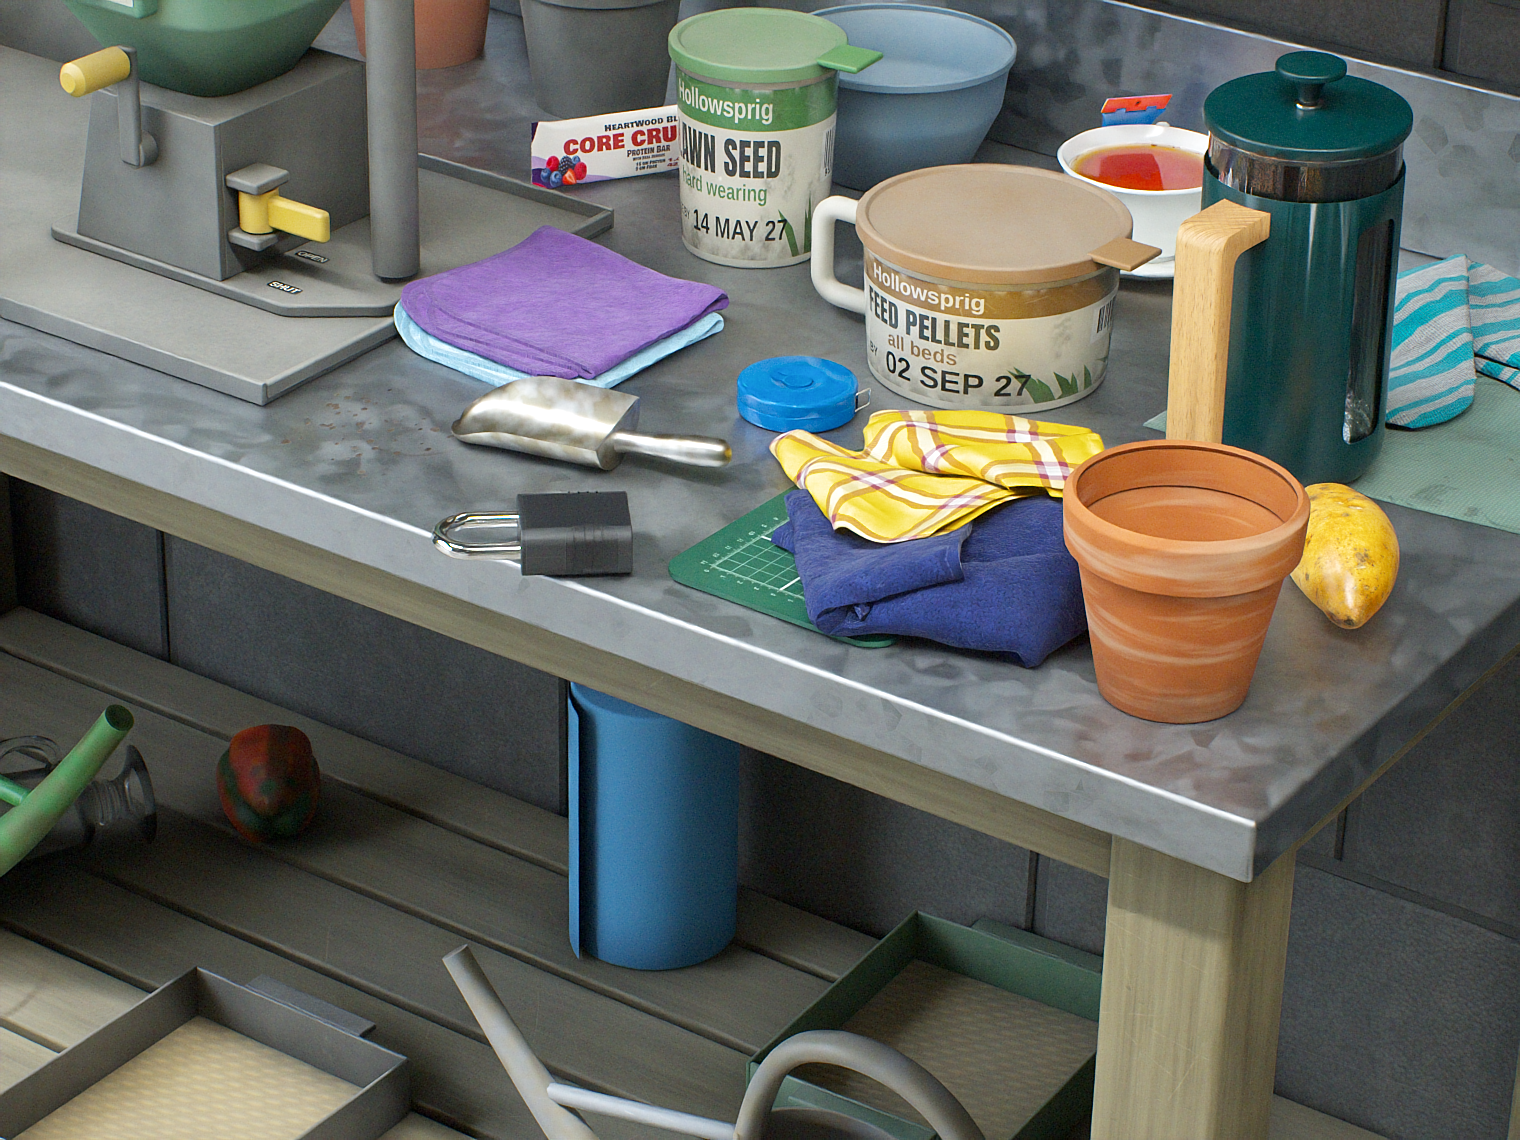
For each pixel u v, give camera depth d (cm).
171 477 203.5
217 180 215.2
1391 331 197.4
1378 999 253.8
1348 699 181.1
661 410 207.3
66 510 311.3
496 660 289.4
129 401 206.9
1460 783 243.8
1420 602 189.8
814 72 219.1
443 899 277.5
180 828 285.3
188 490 203.1
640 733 261.2
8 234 225.4
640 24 241.4
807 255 225.4
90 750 248.8
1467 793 243.8
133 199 219.7
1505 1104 251.1
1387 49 227.6
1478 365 213.4
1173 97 234.3
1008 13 238.9
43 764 293.0
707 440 198.0
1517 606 191.0
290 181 220.3
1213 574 172.8
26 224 226.7
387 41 211.0
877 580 182.8
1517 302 218.2
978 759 178.8
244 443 202.7
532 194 231.5
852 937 274.3
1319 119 191.6
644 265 224.6
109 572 311.1
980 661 183.6
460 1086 257.3
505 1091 256.9
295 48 219.0
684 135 223.1
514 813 288.2
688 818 264.8
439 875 280.3
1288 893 182.0
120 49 213.0
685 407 207.7
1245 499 181.5
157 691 303.2
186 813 287.4
